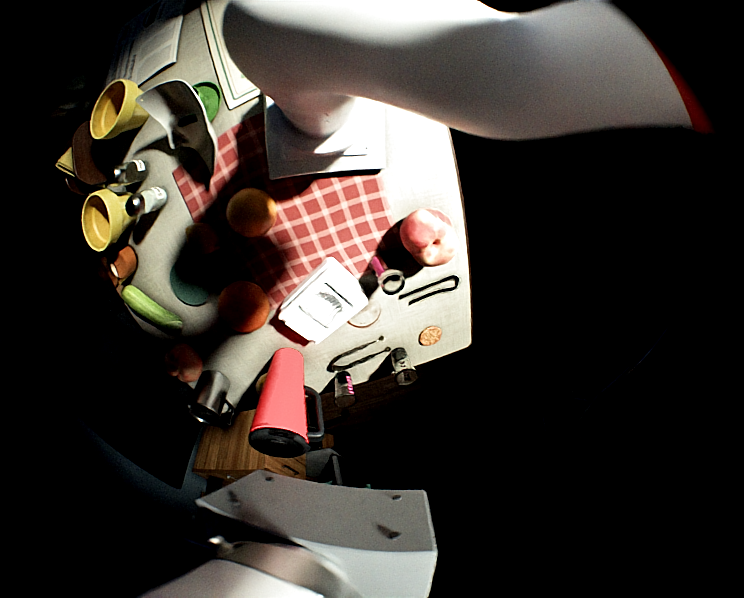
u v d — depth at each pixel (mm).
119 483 373
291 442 323
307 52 51
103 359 530
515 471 2442
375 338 498
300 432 318
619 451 1489
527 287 1468
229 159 274
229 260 358
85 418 338
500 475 2488
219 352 455
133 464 520
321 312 397
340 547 70
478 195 1085
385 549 70
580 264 718
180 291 354
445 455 2008
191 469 875
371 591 57
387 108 275
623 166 1000
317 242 373
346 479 1199
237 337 442
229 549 50
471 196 1085
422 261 350
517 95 56
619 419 1607
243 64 56
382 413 1943
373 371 552
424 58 53
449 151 322
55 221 263
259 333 446
